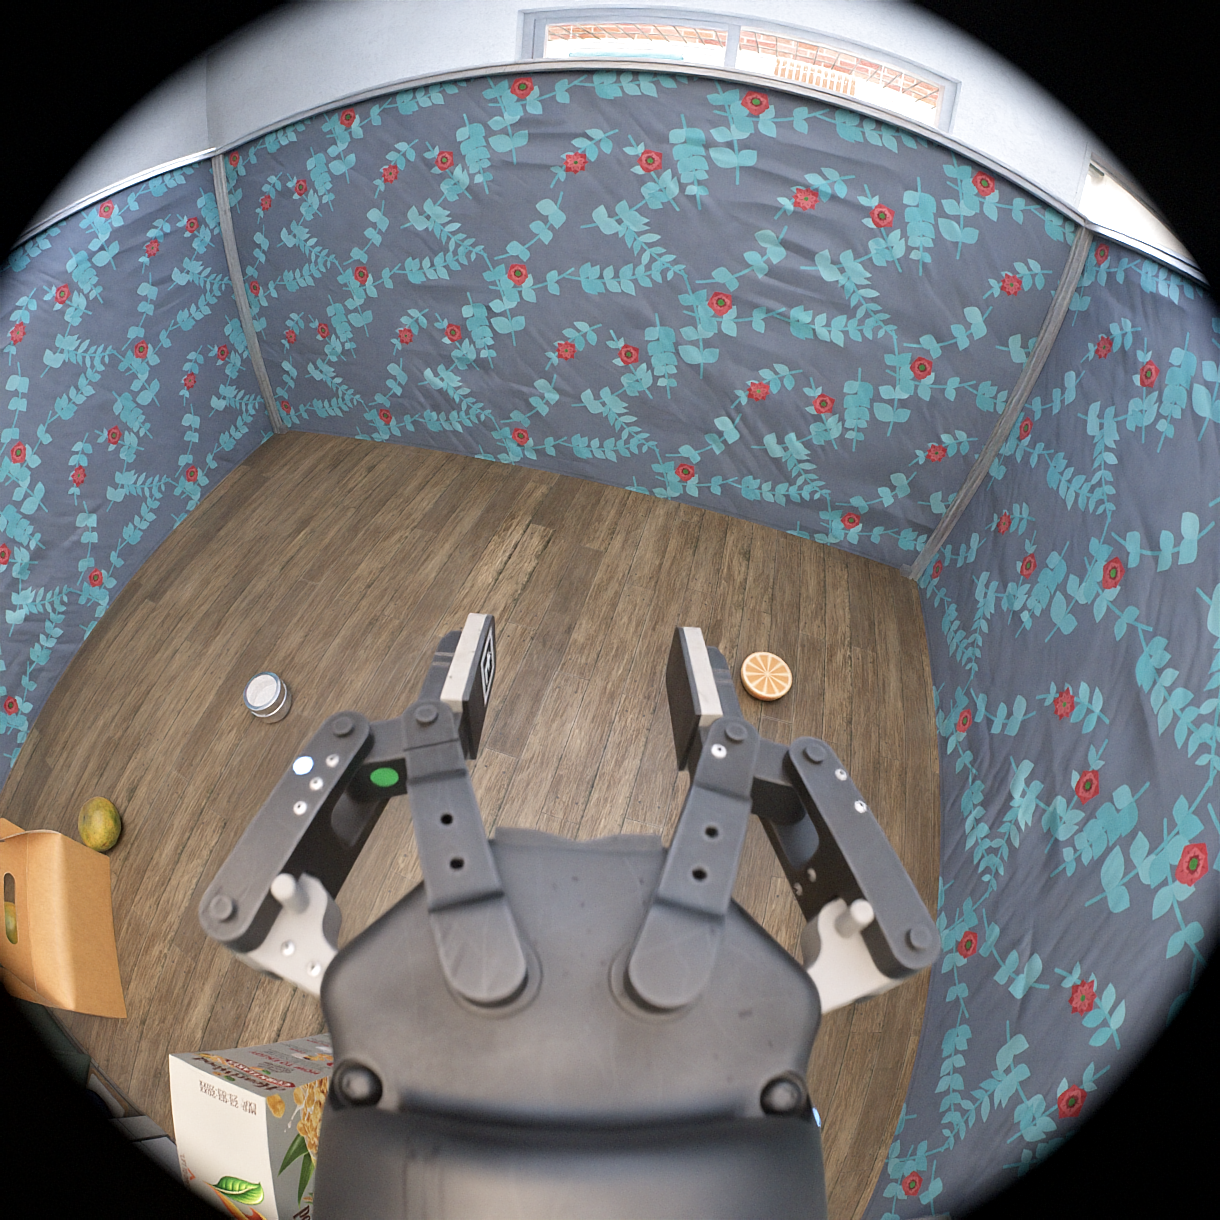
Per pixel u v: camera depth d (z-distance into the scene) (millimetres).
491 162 512
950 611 703
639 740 630
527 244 615
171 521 805
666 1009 57
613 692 671
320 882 84
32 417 389
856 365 621
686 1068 53
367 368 861
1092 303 327
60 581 547
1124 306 265
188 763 538
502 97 422
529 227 592
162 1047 288
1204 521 198
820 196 449
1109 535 345
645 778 599
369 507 870
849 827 89
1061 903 288
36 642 505
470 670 121
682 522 892
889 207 423
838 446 734
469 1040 55
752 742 107
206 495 886
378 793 106
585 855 84
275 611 710
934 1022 377
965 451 647
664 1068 53
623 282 634
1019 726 460
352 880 488
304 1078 186
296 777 87
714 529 887
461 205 576
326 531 826
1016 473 551
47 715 521
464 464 961
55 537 516
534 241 609
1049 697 416
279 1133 130
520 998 61
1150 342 237
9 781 422
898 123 312
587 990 63
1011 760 457
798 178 439
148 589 716
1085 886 266
